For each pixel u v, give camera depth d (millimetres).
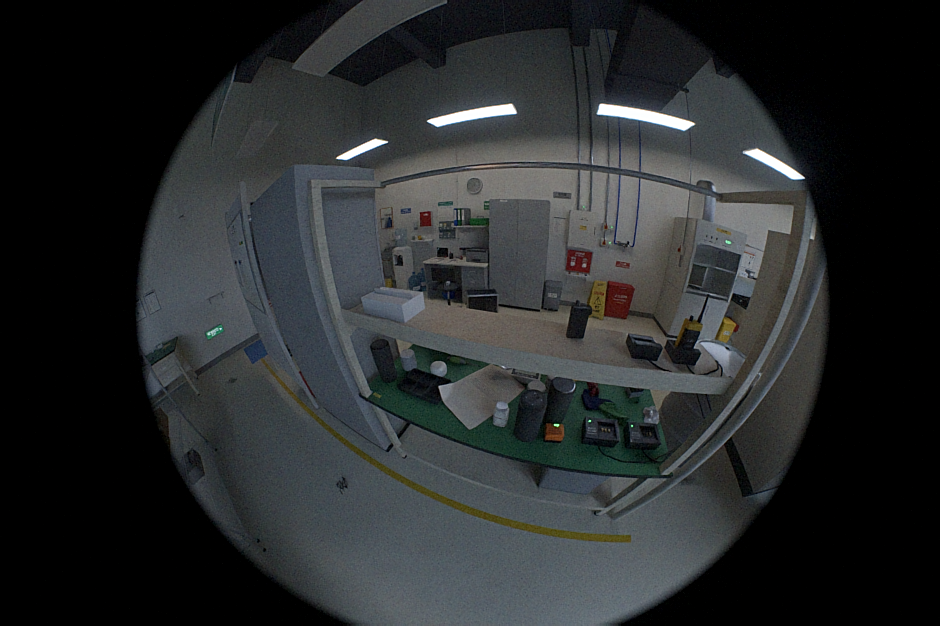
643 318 3180
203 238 1349
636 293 3131
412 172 3670
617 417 756
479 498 1015
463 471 1051
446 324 716
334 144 3124
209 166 1065
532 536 760
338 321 739
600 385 984
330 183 580
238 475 662
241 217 795
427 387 1011
